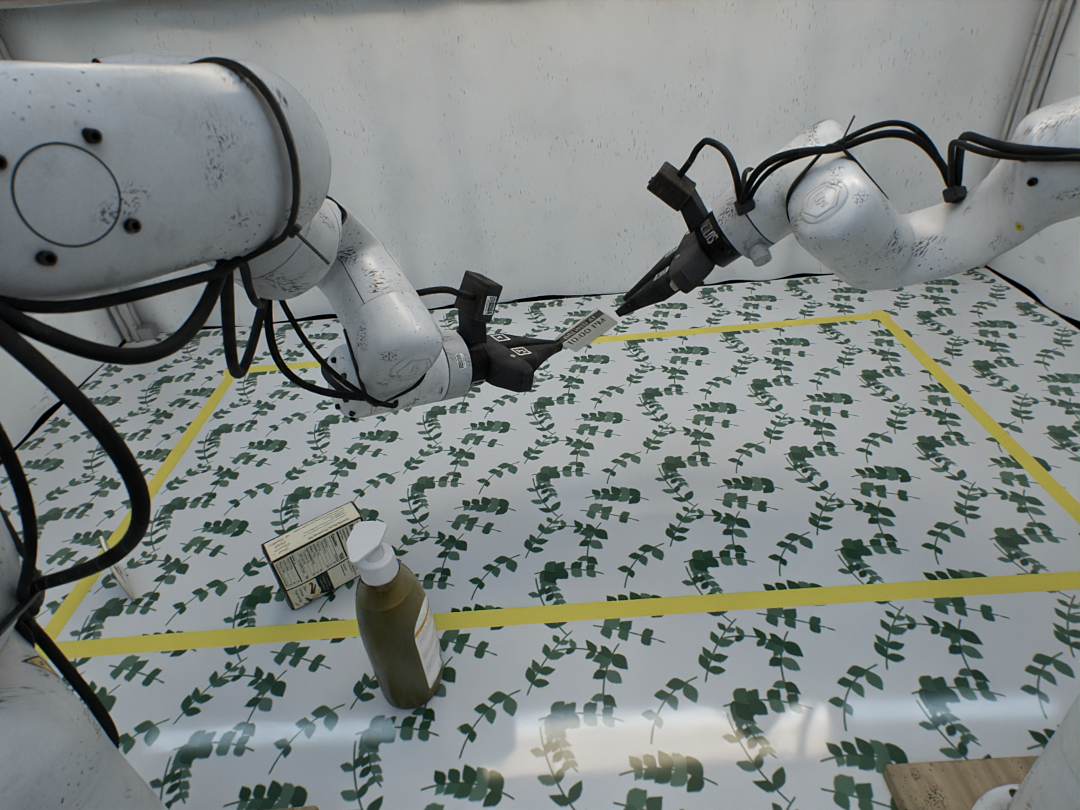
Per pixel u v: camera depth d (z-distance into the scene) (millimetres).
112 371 1283
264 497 936
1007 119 1213
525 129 1218
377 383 588
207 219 290
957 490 839
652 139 1229
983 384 1021
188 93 275
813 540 790
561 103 1187
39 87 227
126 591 786
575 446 975
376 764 611
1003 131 1225
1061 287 1165
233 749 635
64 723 345
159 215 268
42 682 358
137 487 257
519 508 875
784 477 884
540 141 1229
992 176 556
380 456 993
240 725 654
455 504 892
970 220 574
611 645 693
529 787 583
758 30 1136
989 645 661
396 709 654
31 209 226
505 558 805
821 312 1250
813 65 1165
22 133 221
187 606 784
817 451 922
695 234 689
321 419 1088
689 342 1198
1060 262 1167
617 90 1173
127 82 254
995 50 1165
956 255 583
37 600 336
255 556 842
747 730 609
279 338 1343
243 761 625
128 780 403
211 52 1129
